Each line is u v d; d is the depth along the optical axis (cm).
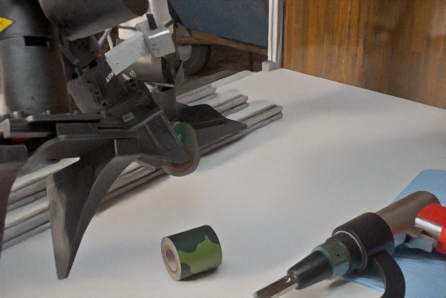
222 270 78.0
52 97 46.8
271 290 70.5
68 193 50.9
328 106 122.4
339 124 115.1
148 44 78.5
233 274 77.3
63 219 51.4
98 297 73.8
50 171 100.5
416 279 75.7
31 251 81.8
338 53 131.5
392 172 99.3
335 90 129.6
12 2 47.0
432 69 119.9
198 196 93.4
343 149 106.4
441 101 120.7
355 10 126.1
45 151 46.0
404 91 124.8
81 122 45.8
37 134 43.9
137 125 78.3
